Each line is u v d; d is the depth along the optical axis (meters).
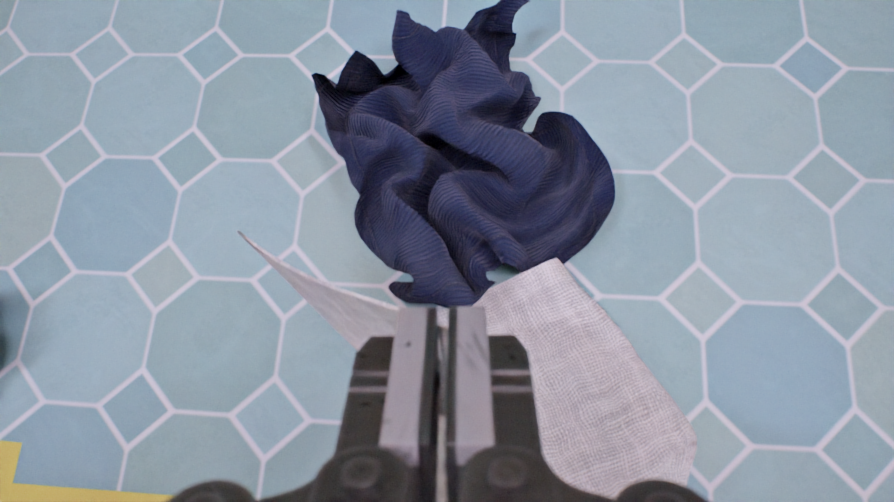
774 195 0.237
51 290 0.242
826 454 0.207
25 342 0.236
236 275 0.240
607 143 0.248
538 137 0.245
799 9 0.262
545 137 0.245
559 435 0.211
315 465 0.216
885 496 0.202
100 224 0.250
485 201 0.226
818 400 0.213
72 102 0.269
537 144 0.222
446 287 0.198
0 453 0.223
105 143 0.261
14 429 0.226
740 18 0.262
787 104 0.248
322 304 0.181
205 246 0.244
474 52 0.228
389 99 0.239
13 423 0.227
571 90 0.256
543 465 0.088
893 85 0.248
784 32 0.259
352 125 0.229
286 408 0.223
